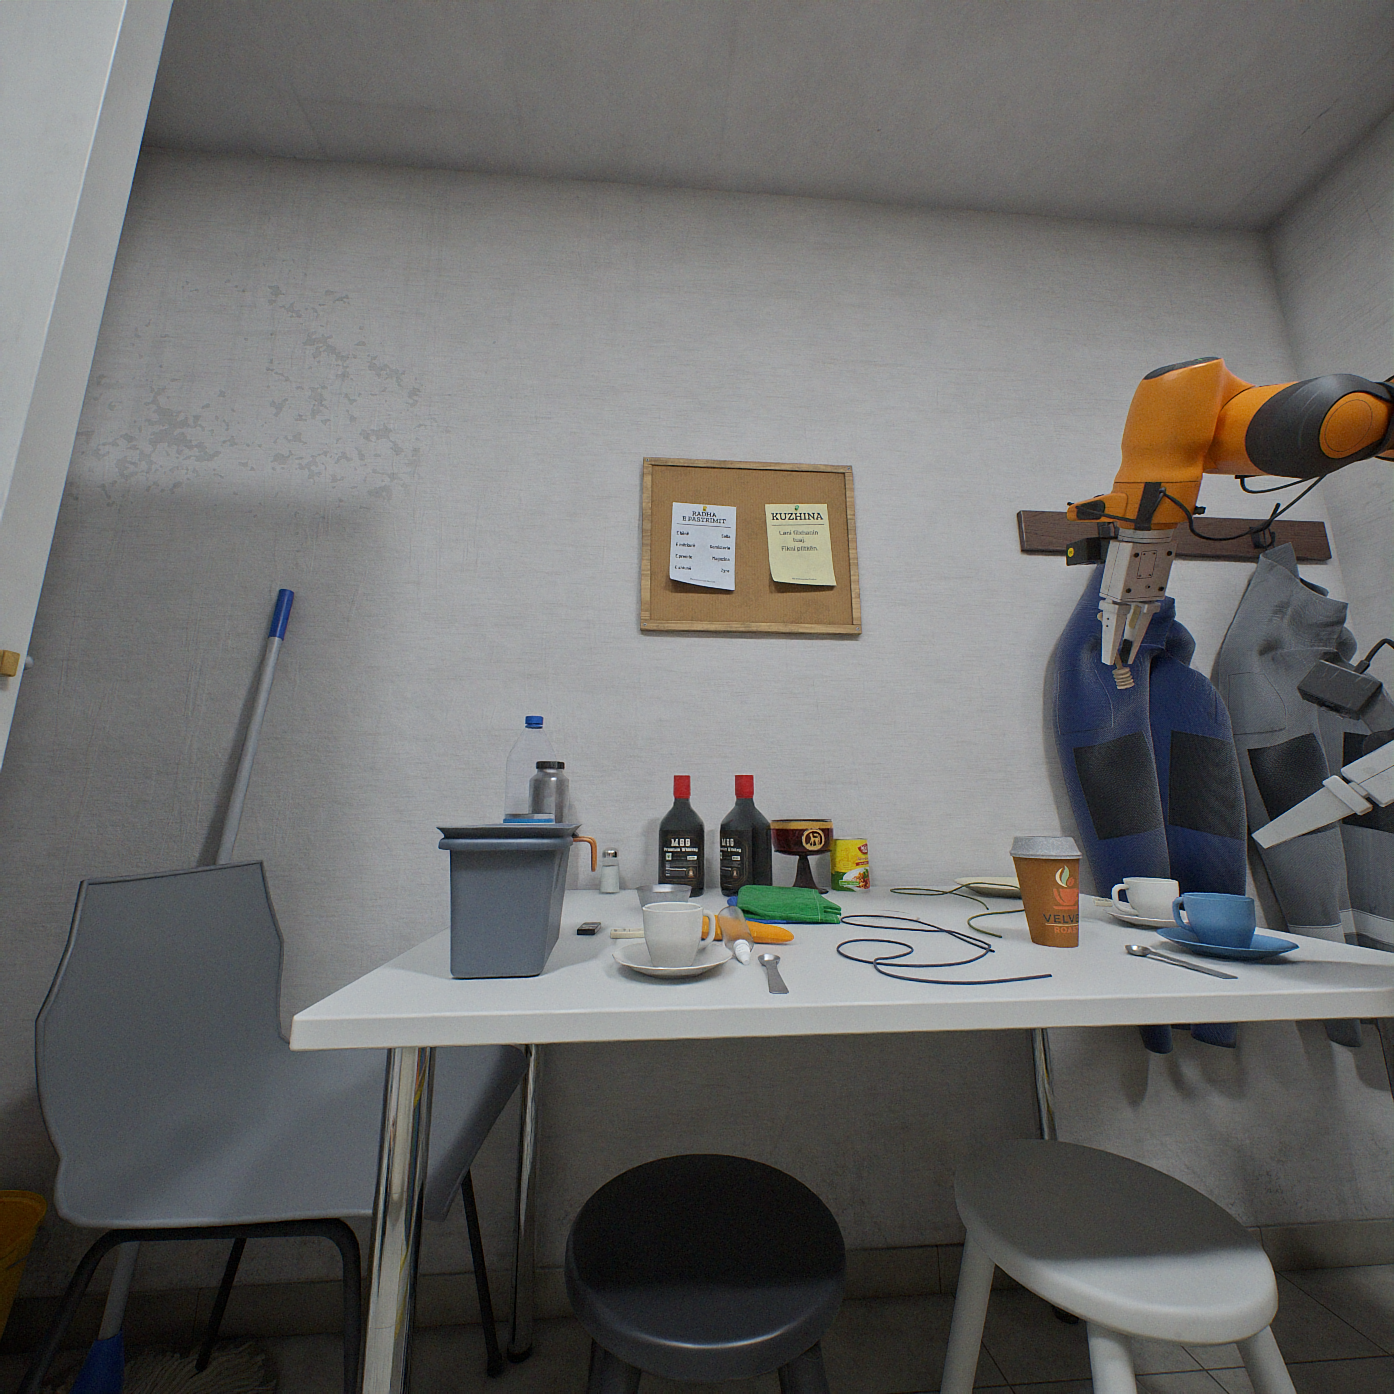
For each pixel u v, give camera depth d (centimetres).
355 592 129.9
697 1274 57.6
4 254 51.9
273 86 135.4
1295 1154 122.1
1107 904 98.3
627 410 143.6
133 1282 103.4
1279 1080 124.7
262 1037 99.1
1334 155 150.1
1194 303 163.1
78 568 126.4
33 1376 62.0
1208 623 144.4
